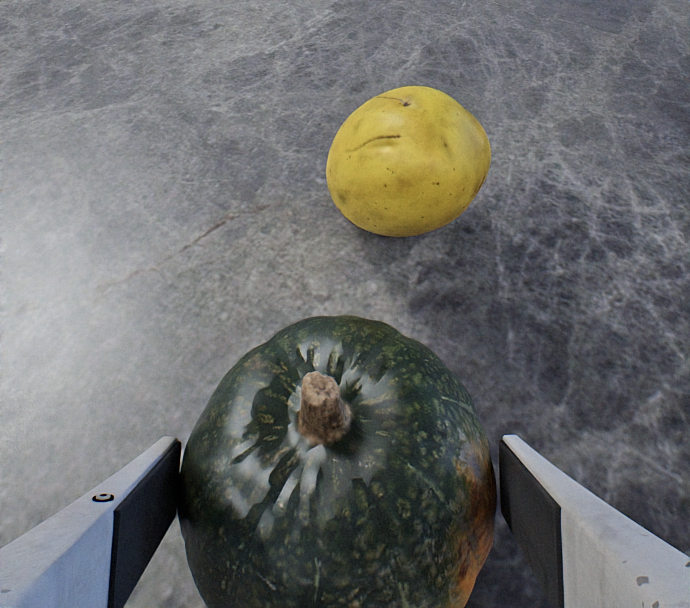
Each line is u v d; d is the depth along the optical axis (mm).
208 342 189
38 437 160
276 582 101
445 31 376
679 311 199
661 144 279
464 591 109
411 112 194
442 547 108
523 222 236
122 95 310
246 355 143
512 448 127
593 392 175
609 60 347
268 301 203
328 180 217
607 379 178
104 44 356
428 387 131
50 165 261
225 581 106
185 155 269
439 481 114
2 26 375
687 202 245
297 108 303
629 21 391
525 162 268
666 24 387
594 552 82
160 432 163
